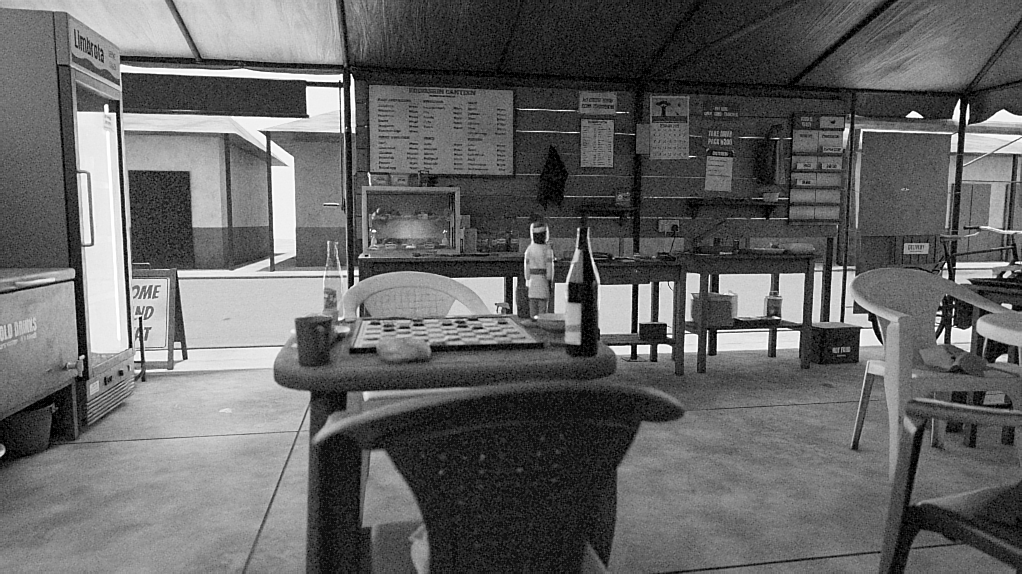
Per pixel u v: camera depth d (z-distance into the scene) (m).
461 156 4.525
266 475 2.641
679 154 4.826
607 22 3.907
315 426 1.411
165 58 4.113
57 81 2.982
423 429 0.862
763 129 4.934
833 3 3.836
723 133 4.873
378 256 3.994
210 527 2.189
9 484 2.544
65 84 2.988
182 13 3.687
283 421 3.358
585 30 3.978
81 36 3.102
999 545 1.239
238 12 3.605
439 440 0.869
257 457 2.843
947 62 4.642
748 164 4.938
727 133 4.879
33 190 3.004
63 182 3.025
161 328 4.544
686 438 3.109
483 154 4.551
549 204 4.685
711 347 5.059
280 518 2.257
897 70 4.707
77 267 3.070
